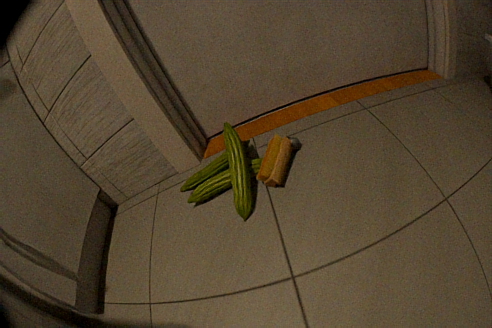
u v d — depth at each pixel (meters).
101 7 0.151
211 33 0.350
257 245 0.320
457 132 0.300
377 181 0.316
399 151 0.335
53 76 0.190
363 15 0.351
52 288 0.170
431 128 0.336
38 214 0.204
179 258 0.348
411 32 0.378
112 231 0.477
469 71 0.392
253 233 0.336
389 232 0.257
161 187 0.509
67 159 0.342
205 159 0.513
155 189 0.514
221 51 0.391
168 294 0.303
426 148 0.314
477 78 0.375
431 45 0.390
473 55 0.326
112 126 0.360
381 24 0.369
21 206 0.150
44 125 0.251
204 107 0.490
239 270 0.301
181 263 0.340
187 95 0.451
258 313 0.247
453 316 0.128
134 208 0.501
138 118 0.366
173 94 0.417
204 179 0.425
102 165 0.422
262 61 0.432
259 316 0.244
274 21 0.357
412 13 0.321
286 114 0.521
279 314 0.238
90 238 0.405
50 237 0.225
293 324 0.223
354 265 0.249
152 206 0.474
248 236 0.336
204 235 0.365
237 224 0.358
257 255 0.309
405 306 0.180
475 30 0.227
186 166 0.501
